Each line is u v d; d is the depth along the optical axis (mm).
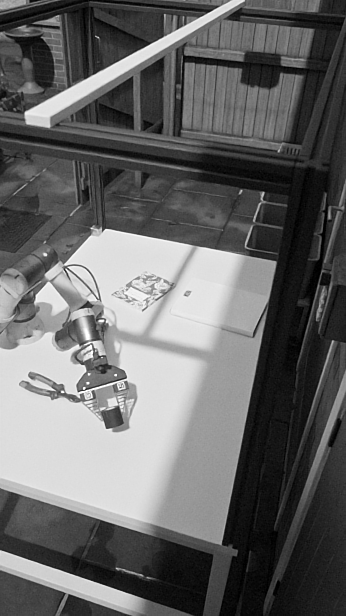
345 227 1959
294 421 2389
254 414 886
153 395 1542
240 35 4492
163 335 1762
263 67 4601
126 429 1437
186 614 1603
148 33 4424
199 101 4927
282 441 2423
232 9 1494
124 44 4071
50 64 6675
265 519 2106
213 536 1202
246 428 914
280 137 4933
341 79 944
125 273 2050
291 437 2369
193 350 1708
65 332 1406
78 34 3432
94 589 1649
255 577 1919
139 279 1998
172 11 1675
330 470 1123
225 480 1322
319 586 975
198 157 634
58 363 1632
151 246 2222
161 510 1248
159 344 1724
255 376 831
